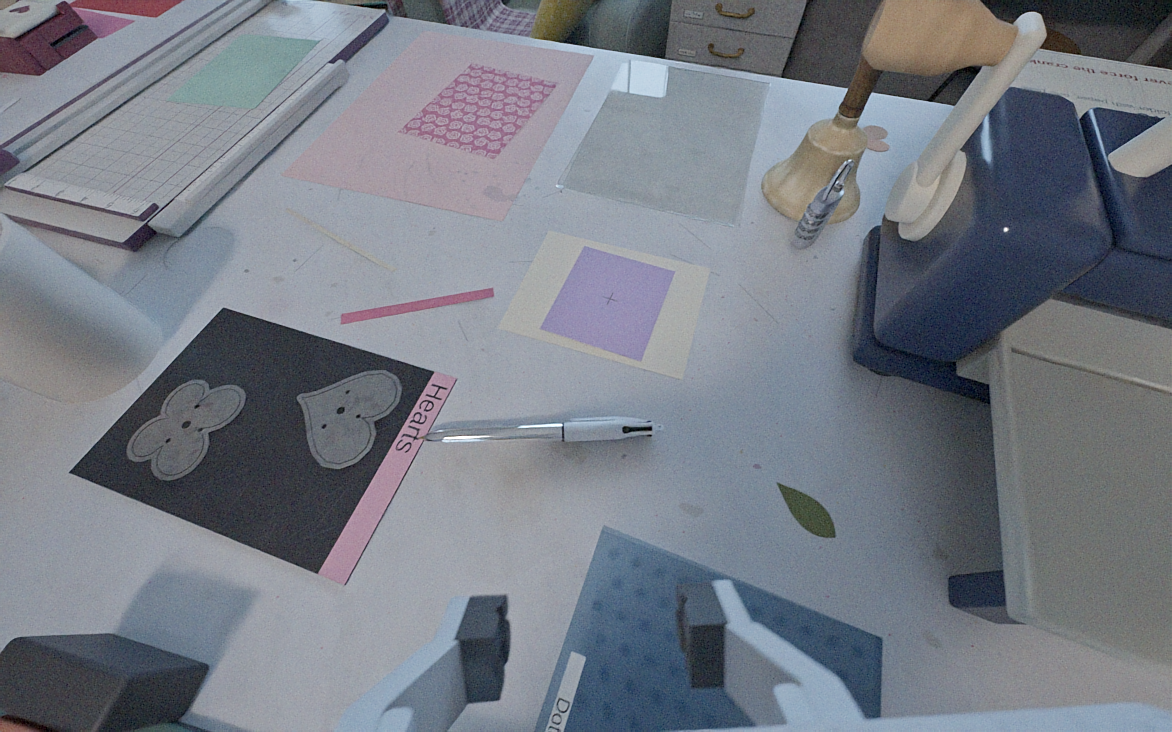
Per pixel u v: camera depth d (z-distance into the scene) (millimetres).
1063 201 187
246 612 223
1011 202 188
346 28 506
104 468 259
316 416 274
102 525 244
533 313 316
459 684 102
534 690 206
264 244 353
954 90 1769
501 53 502
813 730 70
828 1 1664
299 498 250
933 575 230
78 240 356
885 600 224
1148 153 189
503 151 411
